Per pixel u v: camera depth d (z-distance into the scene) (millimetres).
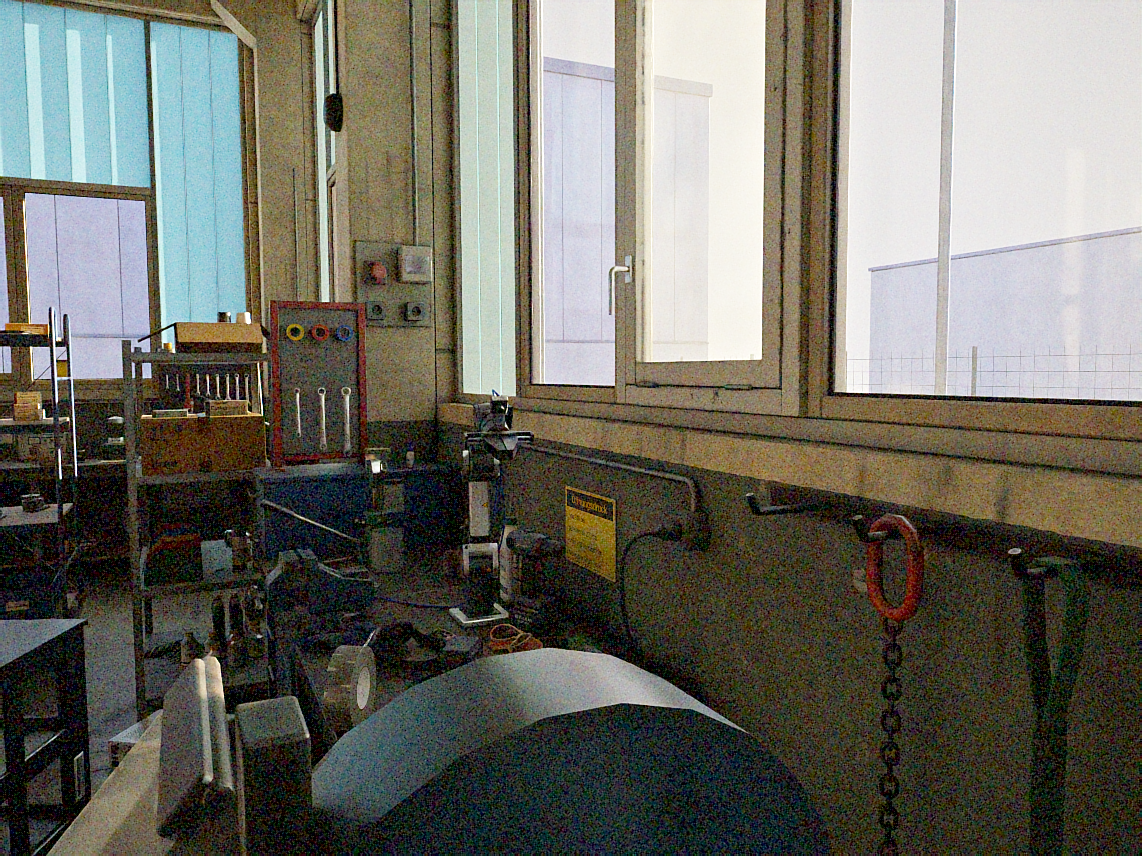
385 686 1740
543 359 2882
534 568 2111
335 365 3216
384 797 259
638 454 1986
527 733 269
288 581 2157
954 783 1189
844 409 1459
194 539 3988
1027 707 1081
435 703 299
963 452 1251
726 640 1684
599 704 282
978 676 1146
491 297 3180
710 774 301
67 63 6514
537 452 2555
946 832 1204
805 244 1529
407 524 3110
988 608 1129
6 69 6348
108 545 6302
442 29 3462
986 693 1136
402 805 253
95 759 3329
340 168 3484
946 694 1196
